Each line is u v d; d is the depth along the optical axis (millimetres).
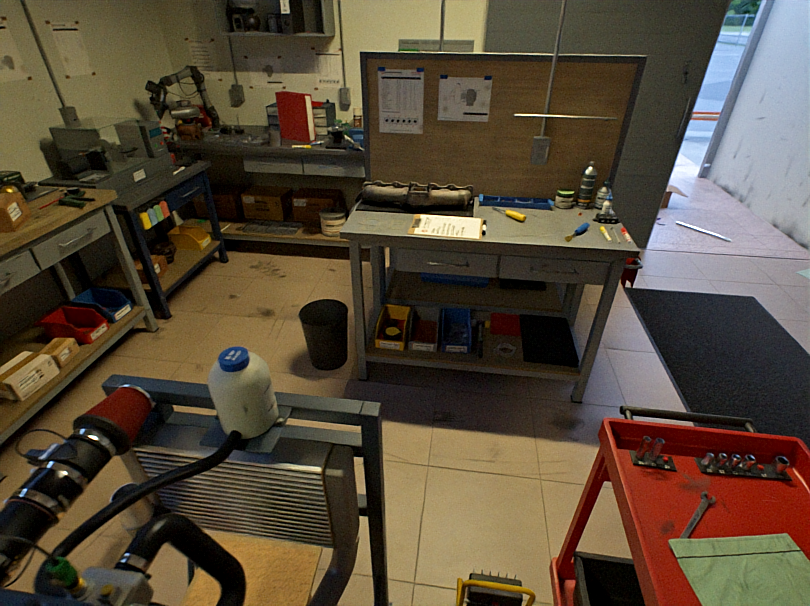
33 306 2572
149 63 3326
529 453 2025
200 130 3282
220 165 3973
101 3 2863
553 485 1887
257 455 943
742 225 4264
